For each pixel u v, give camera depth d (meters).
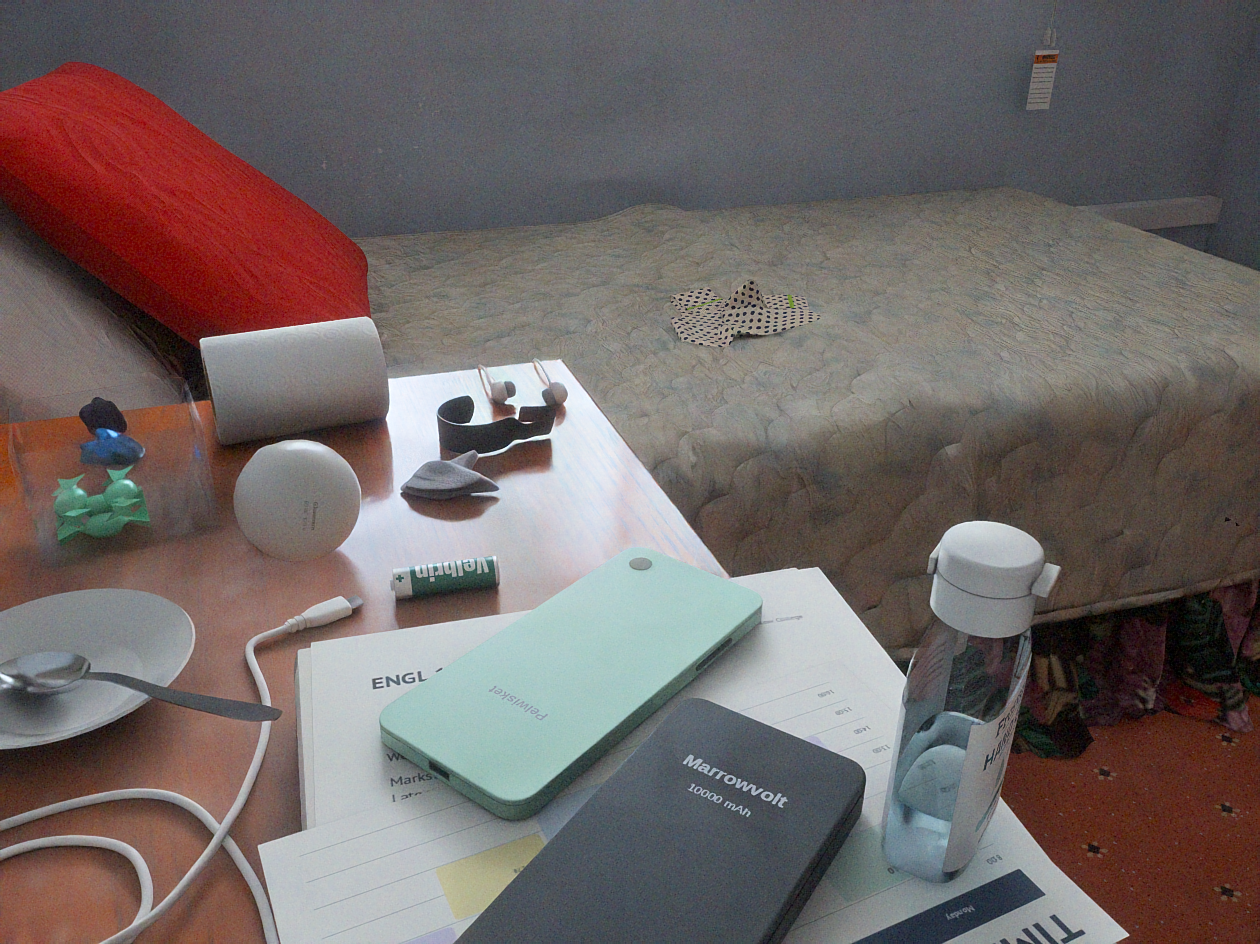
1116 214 2.518
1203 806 1.405
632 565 0.457
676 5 2.014
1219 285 1.721
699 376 1.365
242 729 0.425
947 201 2.202
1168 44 2.408
